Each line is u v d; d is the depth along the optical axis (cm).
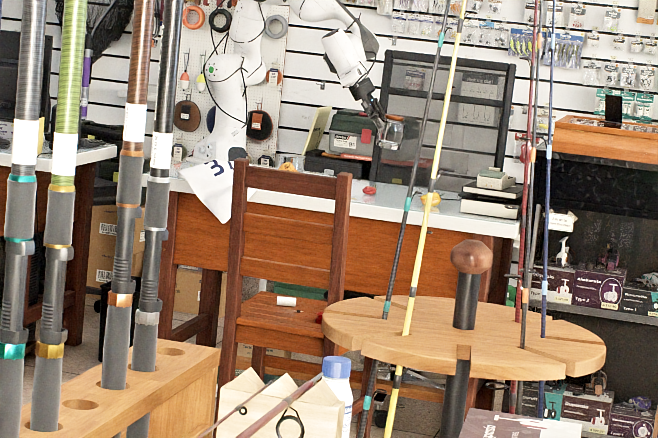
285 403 155.3
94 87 686.4
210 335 553.7
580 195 469.3
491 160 547.8
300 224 433.1
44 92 523.7
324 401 159.6
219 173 491.9
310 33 658.2
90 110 688.3
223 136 529.9
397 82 555.1
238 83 525.6
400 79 554.8
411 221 478.2
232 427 162.6
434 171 207.3
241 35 522.8
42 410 144.8
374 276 485.3
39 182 527.5
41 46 132.2
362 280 486.5
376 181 558.2
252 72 530.4
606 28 623.0
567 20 630.0
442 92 551.2
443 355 199.3
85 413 151.8
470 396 480.8
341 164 635.6
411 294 208.8
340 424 161.1
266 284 678.2
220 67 520.1
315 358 590.2
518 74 637.8
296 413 159.2
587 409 480.6
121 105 684.2
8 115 525.9
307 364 479.6
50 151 531.1
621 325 507.1
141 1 155.6
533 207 473.0
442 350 202.0
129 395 159.5
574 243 507.7
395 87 555.3
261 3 519.7
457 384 216.7
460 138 550.3
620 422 478.7
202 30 668.4
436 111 552.0
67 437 143.8
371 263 485.0
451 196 521.4
